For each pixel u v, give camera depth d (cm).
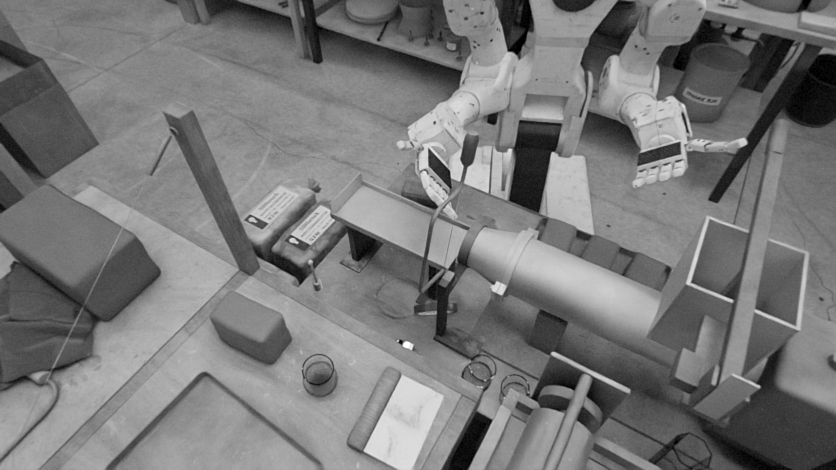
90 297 93.5
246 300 91.3
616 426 97.6
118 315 101.1
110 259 93.9
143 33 322.5
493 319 112.0
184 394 89.1
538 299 92.4
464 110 114.7
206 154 82.2
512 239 95.1
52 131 228.3
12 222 99.2
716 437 94.2
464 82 127.5
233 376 92.5
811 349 75.3
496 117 254.2
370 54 302.8
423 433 85.3
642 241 207.0
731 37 255.4
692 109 215.8
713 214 216.3
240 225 97.1
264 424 86.3
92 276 92.1
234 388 91.0
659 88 236.1
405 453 83.1
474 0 104.1
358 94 276.1
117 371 93.3
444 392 90.1
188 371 93.2
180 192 228.1
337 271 122.4
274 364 93.9
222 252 111.6
